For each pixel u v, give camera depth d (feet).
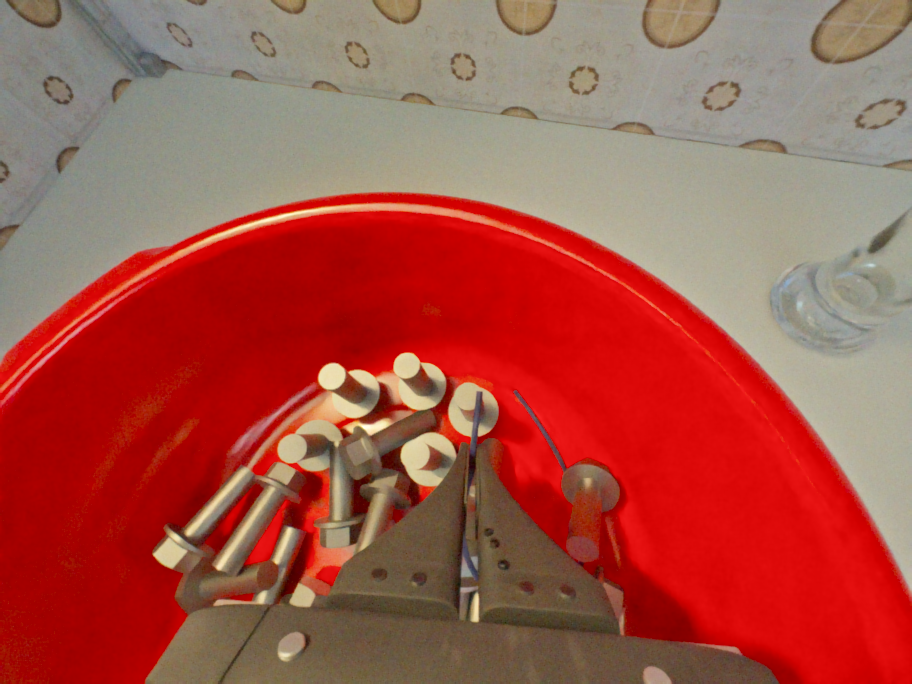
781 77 0.914
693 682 0.265
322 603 0.742
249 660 0.264
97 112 1.442
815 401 0.850
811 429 0.424
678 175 1.088
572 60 1.025
